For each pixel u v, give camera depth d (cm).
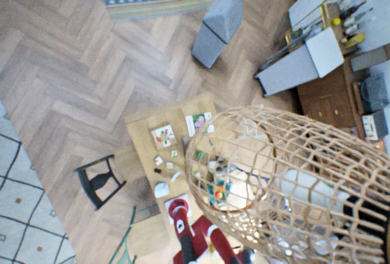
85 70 179.7
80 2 178.1
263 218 18.6
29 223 167.7
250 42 240.5
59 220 175.1
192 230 103.0
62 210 175.7
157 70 201.8
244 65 238.3
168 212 131.5
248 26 239.0
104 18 184.7
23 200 166.0
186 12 211.8
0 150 160.5
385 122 190.1
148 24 198.2
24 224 166.6
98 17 183.0
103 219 186.9
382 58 162.2
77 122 178.0
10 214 163.4
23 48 164.8
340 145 17.2
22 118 165.2
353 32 194.5
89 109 181.1
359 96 183.1
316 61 162.5
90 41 180.9
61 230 175.4
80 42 178.3
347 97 190.0
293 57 177.4
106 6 184.9
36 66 167.8
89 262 183.9
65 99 174.8
